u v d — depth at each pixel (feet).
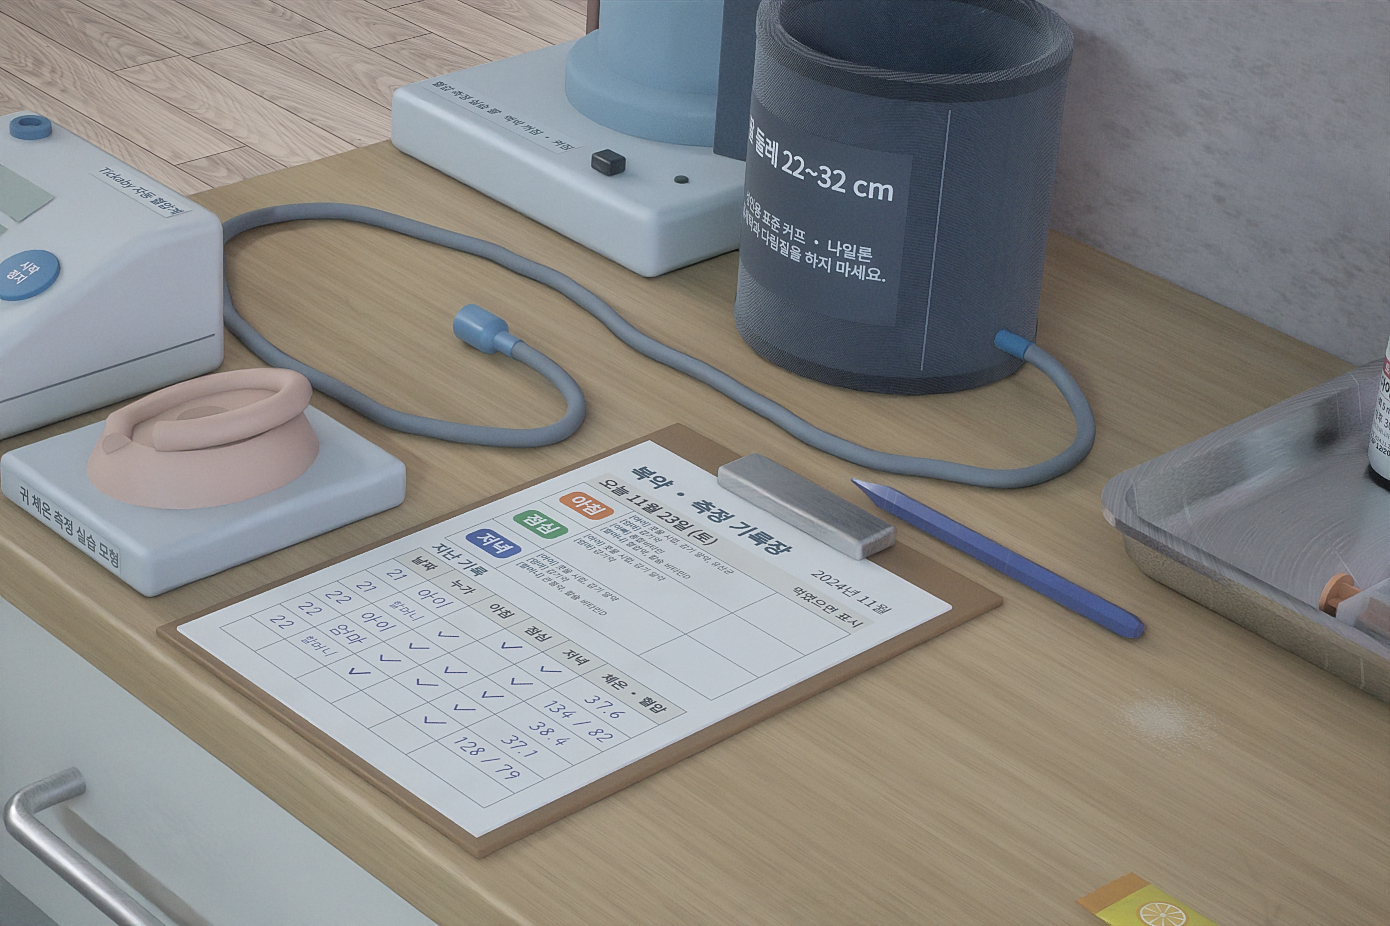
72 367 3.739
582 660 3.355
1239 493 3.772
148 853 3.565
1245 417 3.983
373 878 3.222
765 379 3.991
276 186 4.418
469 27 11.772
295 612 3.403
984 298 3.936
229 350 3.967
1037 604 3.544
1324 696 3.412
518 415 3.863
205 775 3.417
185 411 3.589
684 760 3.225
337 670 3.307
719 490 3.701
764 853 3.092
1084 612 3.513
